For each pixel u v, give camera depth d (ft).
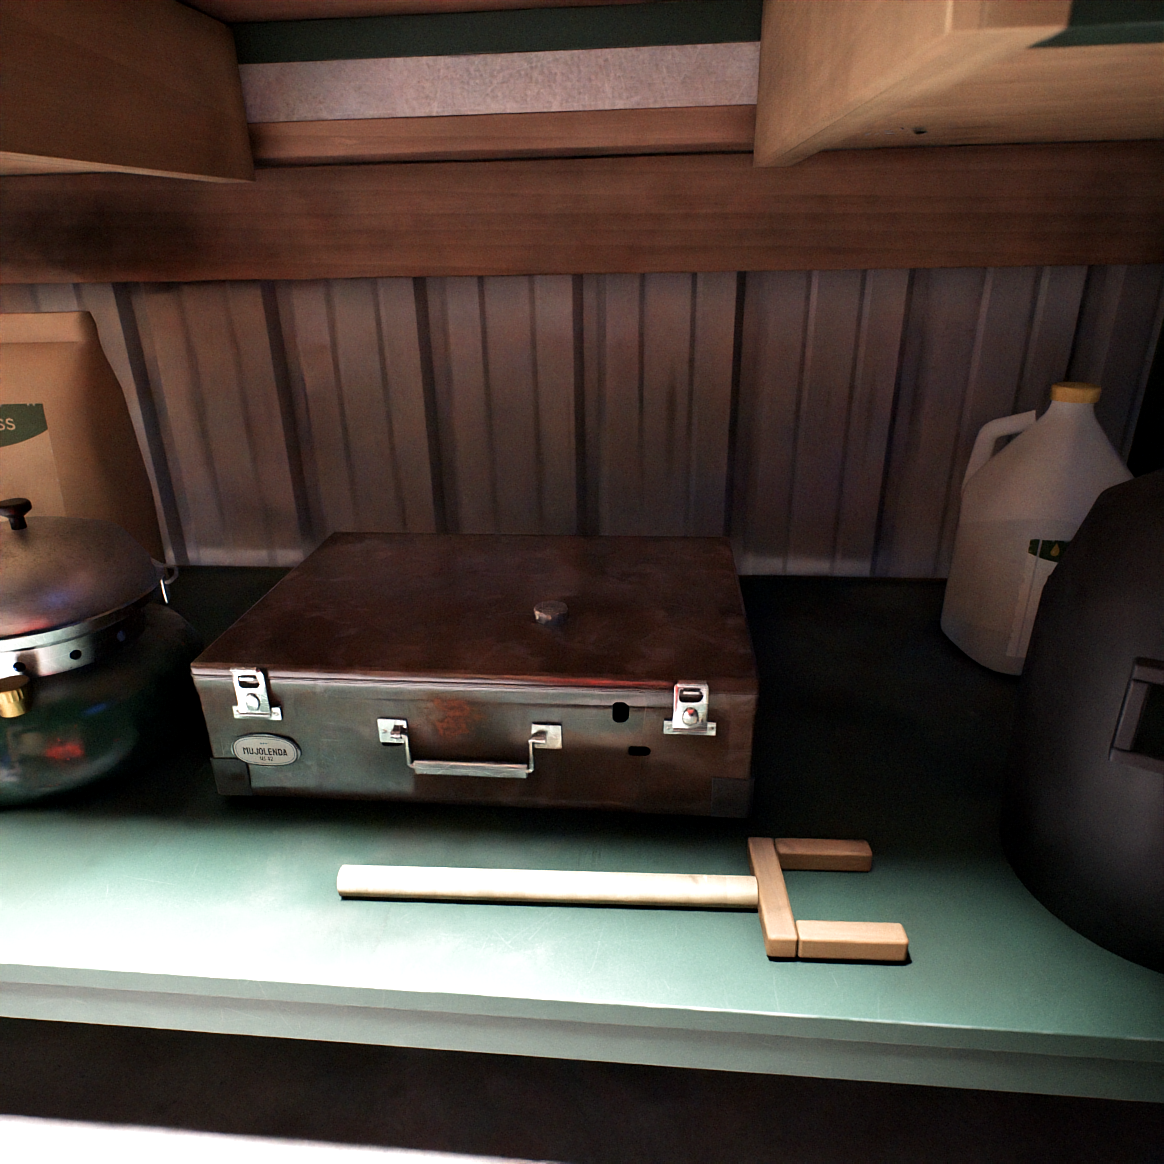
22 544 2.320
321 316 4.004
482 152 3.258
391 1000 1.766
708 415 4.016
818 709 2.730
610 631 2.289
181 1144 2.116
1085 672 1.702
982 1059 1.679
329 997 1.780
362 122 3.198
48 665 2.341
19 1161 2.084
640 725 2.110
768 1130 2.120
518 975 1.775
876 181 3.445
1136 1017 1.652
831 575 4.290
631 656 2.152
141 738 2.437
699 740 2.111
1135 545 1.630
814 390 3.923
